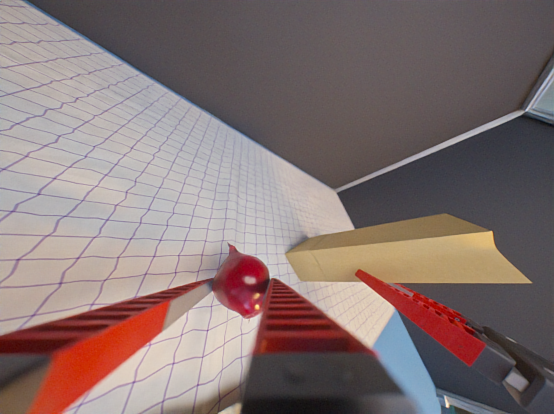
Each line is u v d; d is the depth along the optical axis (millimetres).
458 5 259
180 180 227
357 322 333
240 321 178
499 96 425
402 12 261
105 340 52
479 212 469
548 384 81
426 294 490
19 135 138
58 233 123
